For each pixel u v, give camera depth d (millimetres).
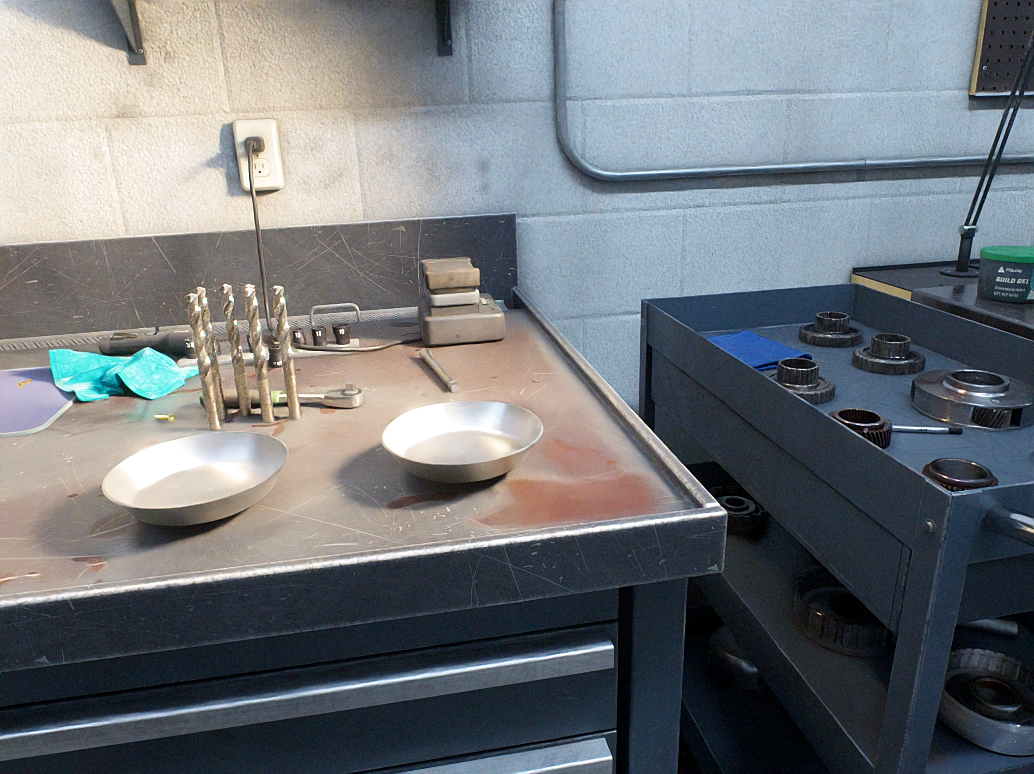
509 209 1378
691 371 1136
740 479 1014
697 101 1375
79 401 917
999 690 916
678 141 1393
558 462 702
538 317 1184
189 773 607
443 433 745
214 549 576
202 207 1281
